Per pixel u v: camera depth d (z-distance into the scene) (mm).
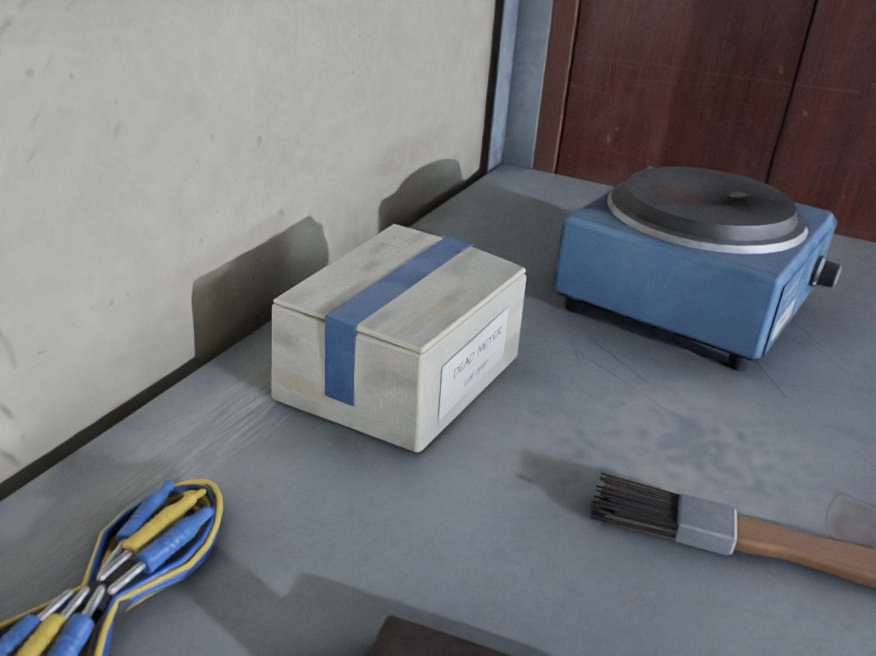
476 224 741
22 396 418
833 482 457
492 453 459
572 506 426
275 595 364
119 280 455
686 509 409
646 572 390
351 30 591
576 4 858
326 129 596
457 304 459
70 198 410
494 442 468
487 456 457
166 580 359
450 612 362
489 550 395
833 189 822
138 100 432
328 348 445
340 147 620
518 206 785
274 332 464
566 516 419
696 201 571
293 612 356
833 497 446
